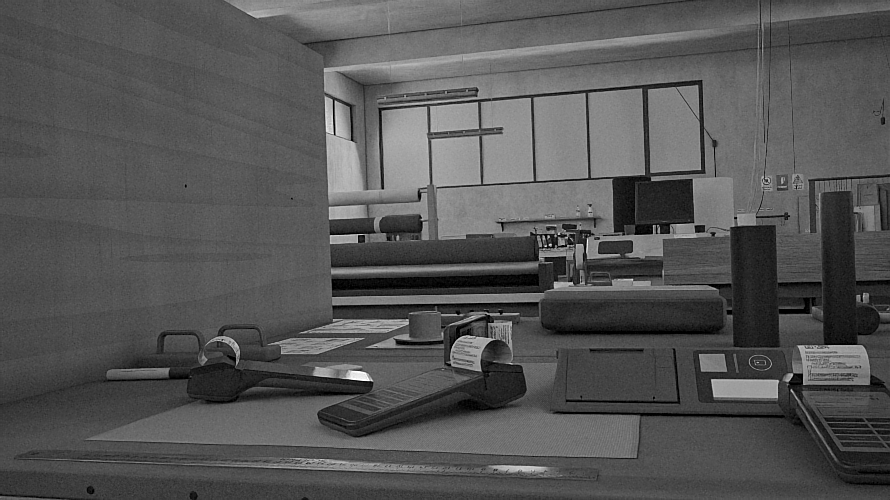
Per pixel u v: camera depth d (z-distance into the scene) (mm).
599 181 15470
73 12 1168
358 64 13000
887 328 1476
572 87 15580
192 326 1440
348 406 802
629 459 646
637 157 15376
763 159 14671
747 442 687
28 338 1064
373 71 15476
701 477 590
